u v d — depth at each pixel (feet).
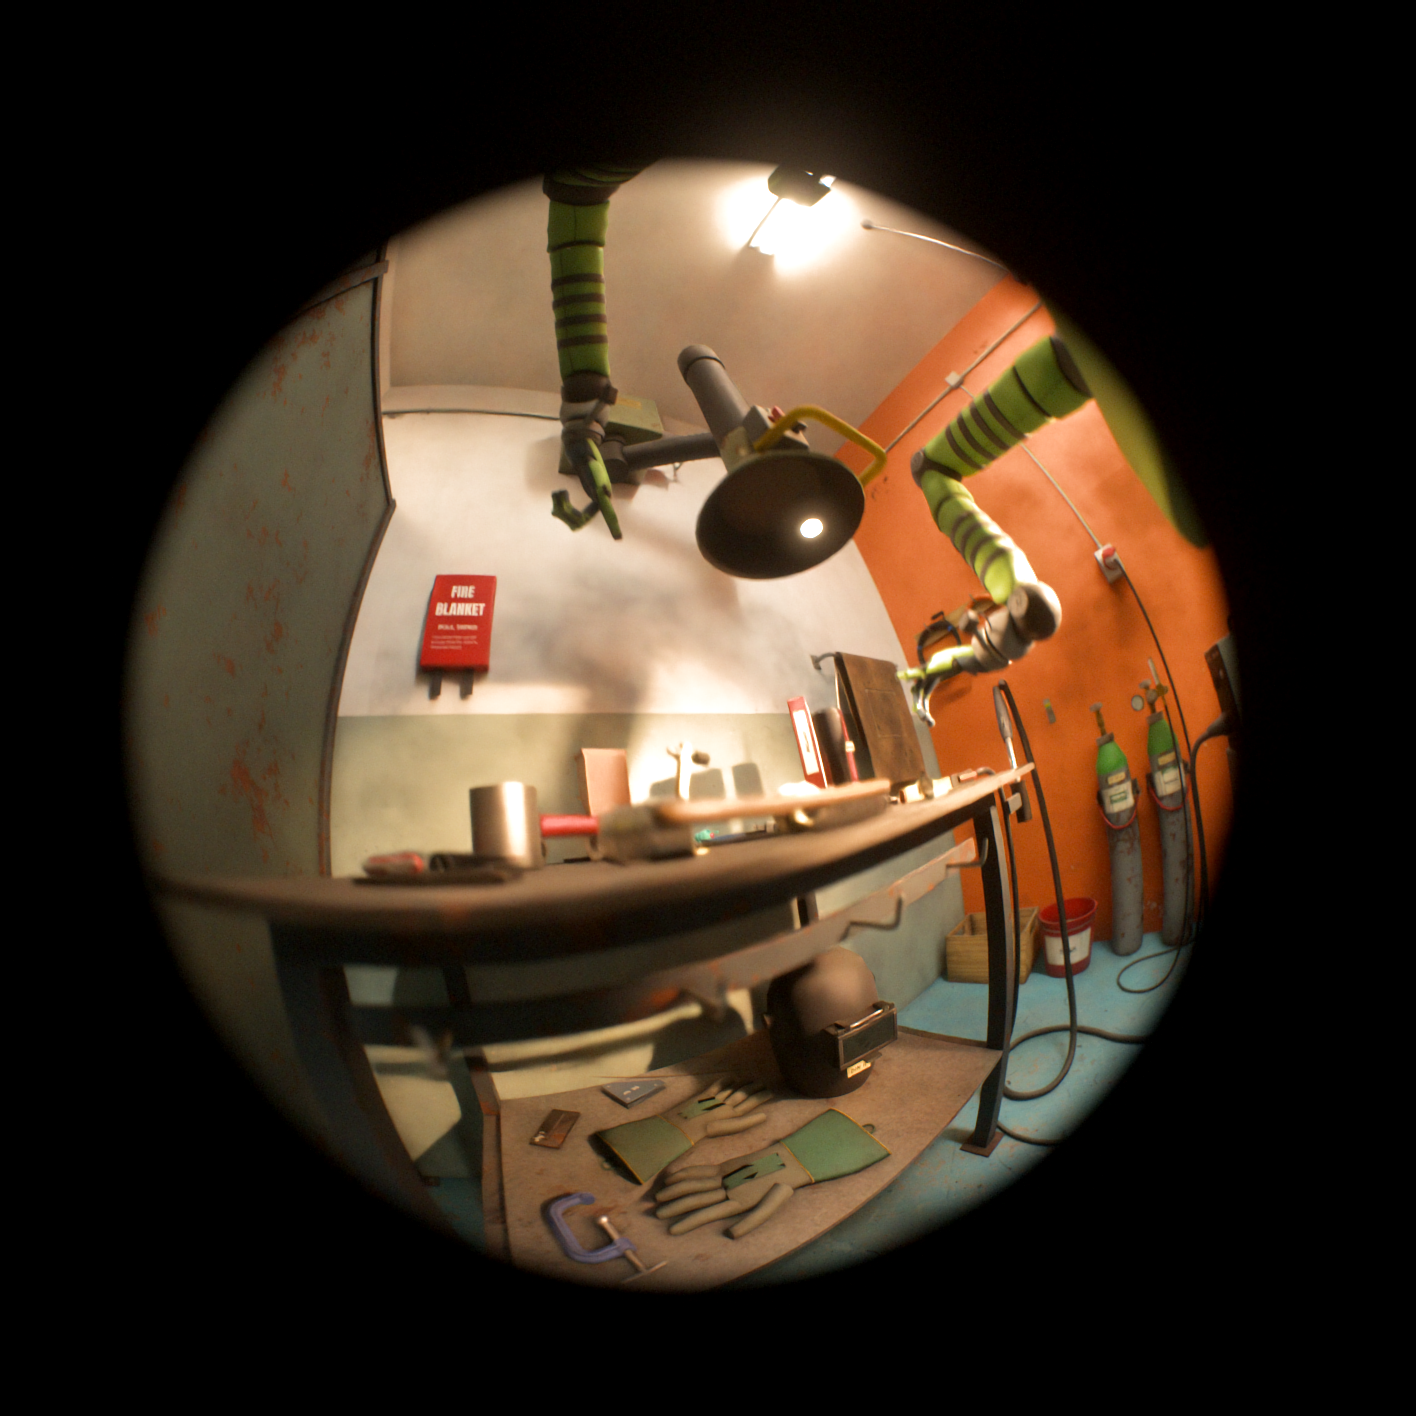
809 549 1.979
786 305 3.362
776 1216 0.623
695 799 3.244
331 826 1.939
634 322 3.609
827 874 1.010
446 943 0.586
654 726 3.319
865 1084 1.439
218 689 0.836
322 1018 0.386
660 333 3.858
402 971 1.835
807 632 4.671
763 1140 1.185
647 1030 2.378
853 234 1.855
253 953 0.792
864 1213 0.782
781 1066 1.671
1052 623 0.951
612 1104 1.666
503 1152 1.057
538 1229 0.535
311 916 0.319
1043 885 3.290
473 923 0.429
